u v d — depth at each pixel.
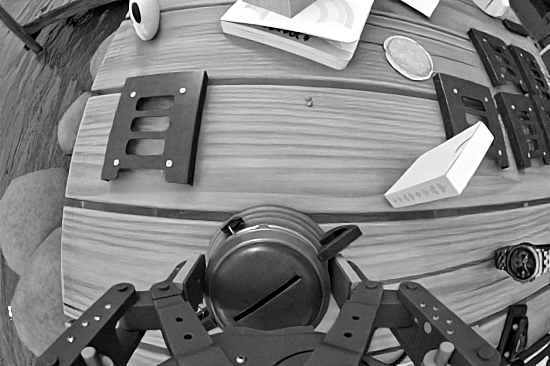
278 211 0.182
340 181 0.214
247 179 0.210
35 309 0.333
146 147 0.212
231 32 0.249
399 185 0.194
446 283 0.192
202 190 0.205
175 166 0.192
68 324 0.152
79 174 0.199
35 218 0.604
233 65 0.240
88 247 0.181
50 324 0.341
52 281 0.401
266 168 0.214
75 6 1.106
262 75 0.239
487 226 0.210
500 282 0.192
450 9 0.312
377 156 0.223
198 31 0.253
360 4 0.222
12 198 0.558
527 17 1.264
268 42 0.246
